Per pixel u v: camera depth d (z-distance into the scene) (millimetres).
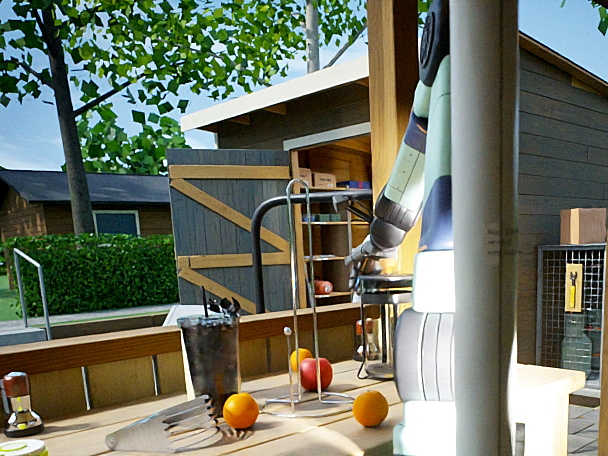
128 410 1017
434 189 701
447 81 702
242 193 5646
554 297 4942
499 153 471
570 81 4703
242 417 869
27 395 890
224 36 7443
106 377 1093
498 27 451
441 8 694
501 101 463
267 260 5833
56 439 867
